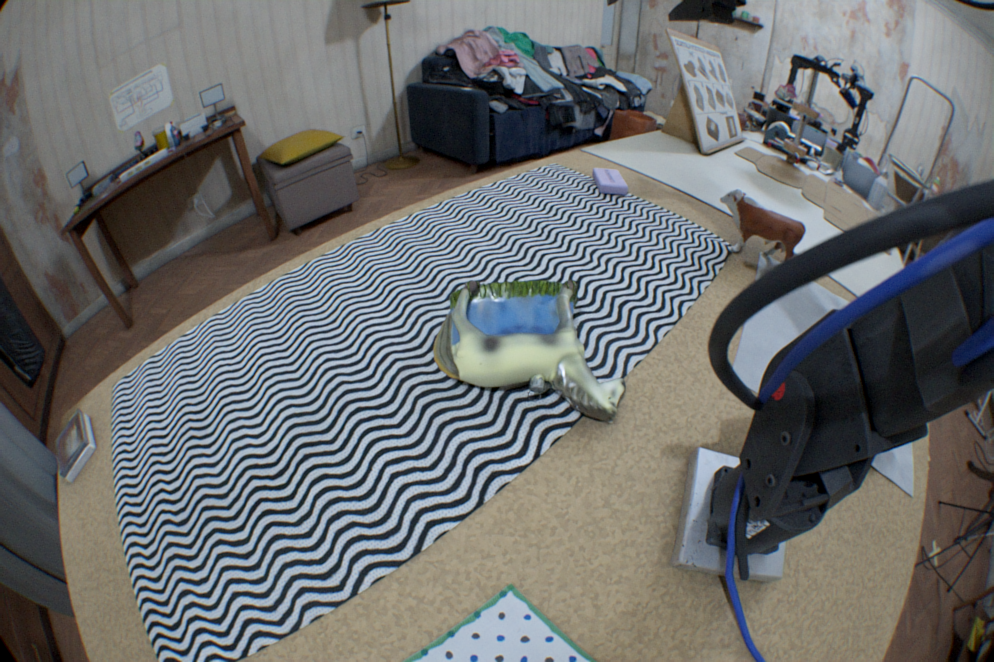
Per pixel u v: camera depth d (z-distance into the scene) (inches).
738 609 5.29
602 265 15.17
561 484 8.72
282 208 65.28
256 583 6.18
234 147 69.56
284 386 10.63
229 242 73.69
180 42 41.83
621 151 26.55
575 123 98.92
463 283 14.24
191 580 5.67
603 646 5.70
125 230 55.92
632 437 9.61
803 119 25.00
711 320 12.92
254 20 52.04
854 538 6.11
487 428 9.86
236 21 48.92
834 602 4.92
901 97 54.71
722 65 31.73
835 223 21.07
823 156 34.62
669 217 18.62
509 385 10.86
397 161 99.50
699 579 6.57
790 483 5.14
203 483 7.86
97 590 3.84
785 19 77.29
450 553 7.44
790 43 82.91
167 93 47.44
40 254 34.82
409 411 10.17
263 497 7.93
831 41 67.43
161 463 7.98
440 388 10.76
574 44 123.85
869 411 3.41
